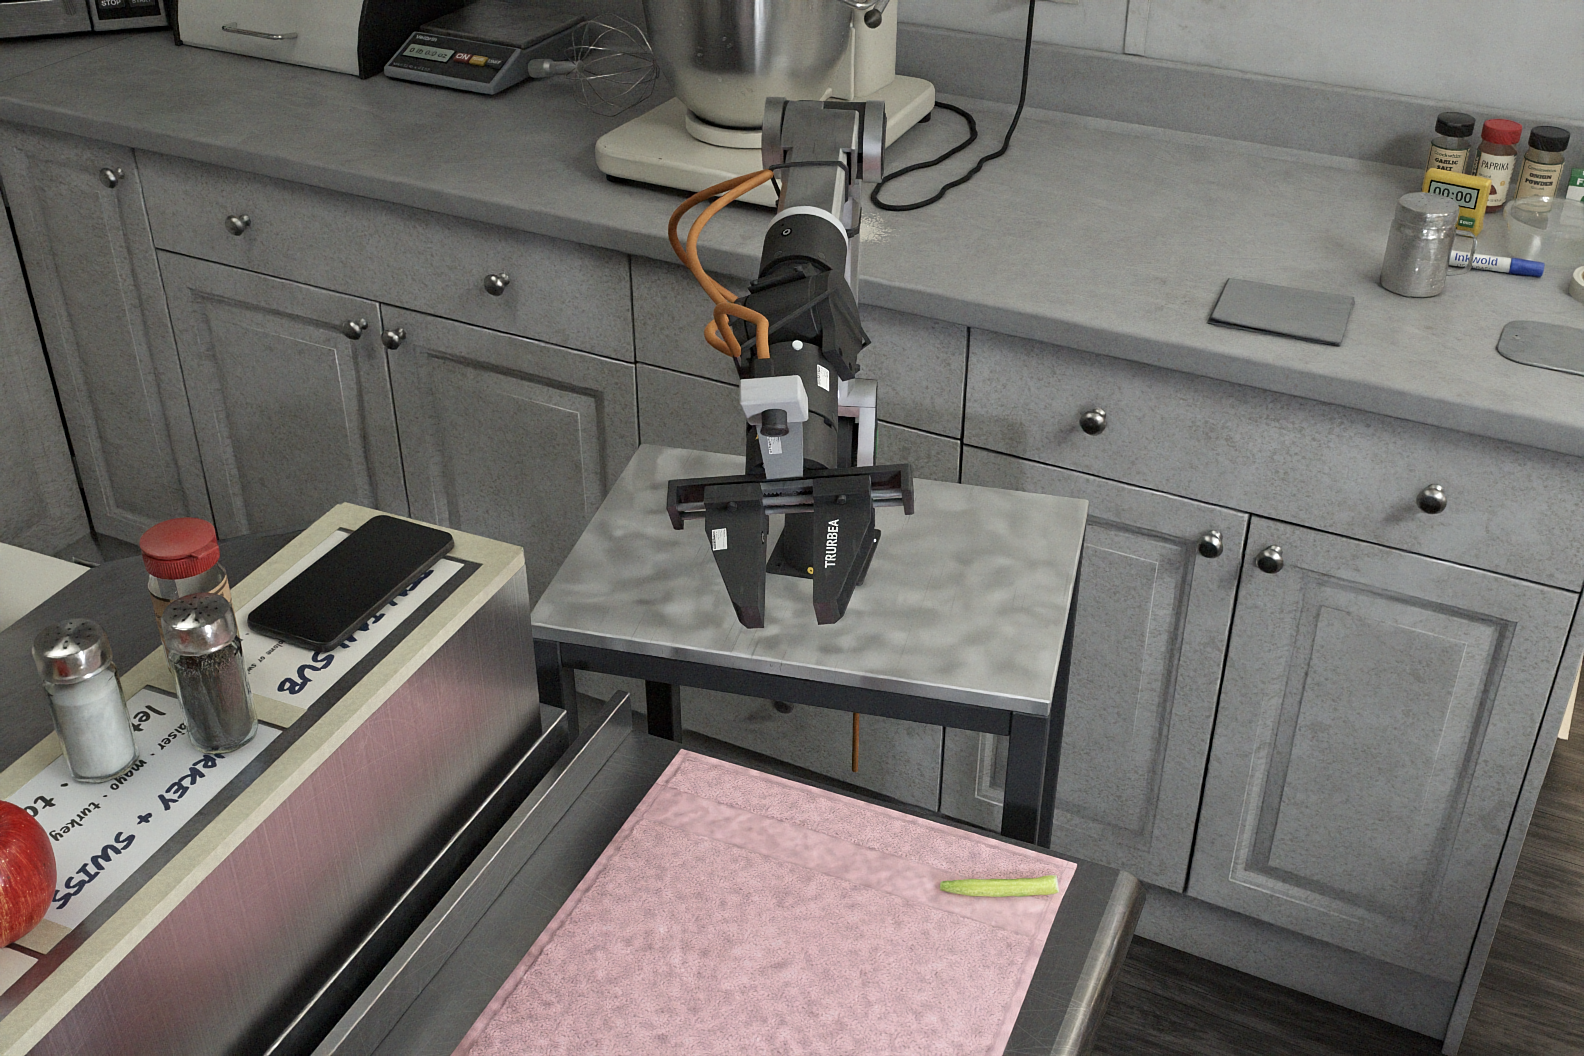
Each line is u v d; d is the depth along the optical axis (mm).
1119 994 2232
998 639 1441
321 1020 1117
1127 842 2222
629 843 1279
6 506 2774
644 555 1550
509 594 1233
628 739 1389
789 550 1522
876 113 1273
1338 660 1940
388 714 1116
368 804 1117
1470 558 1805
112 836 981
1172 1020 2196
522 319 2257
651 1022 1133
